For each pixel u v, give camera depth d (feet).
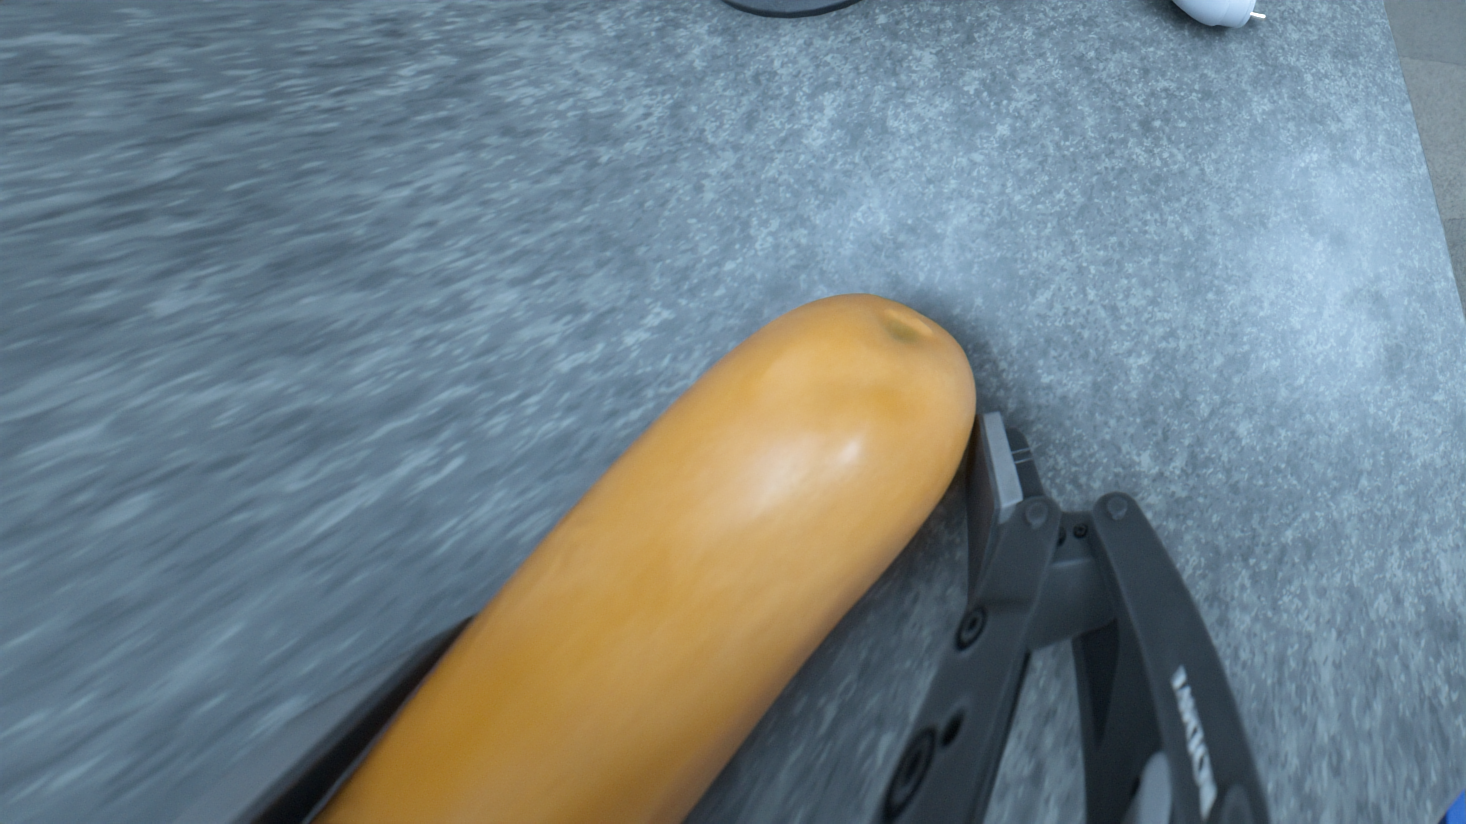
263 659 0.275
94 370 0.307
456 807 0.188
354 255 0.337
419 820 0.188
